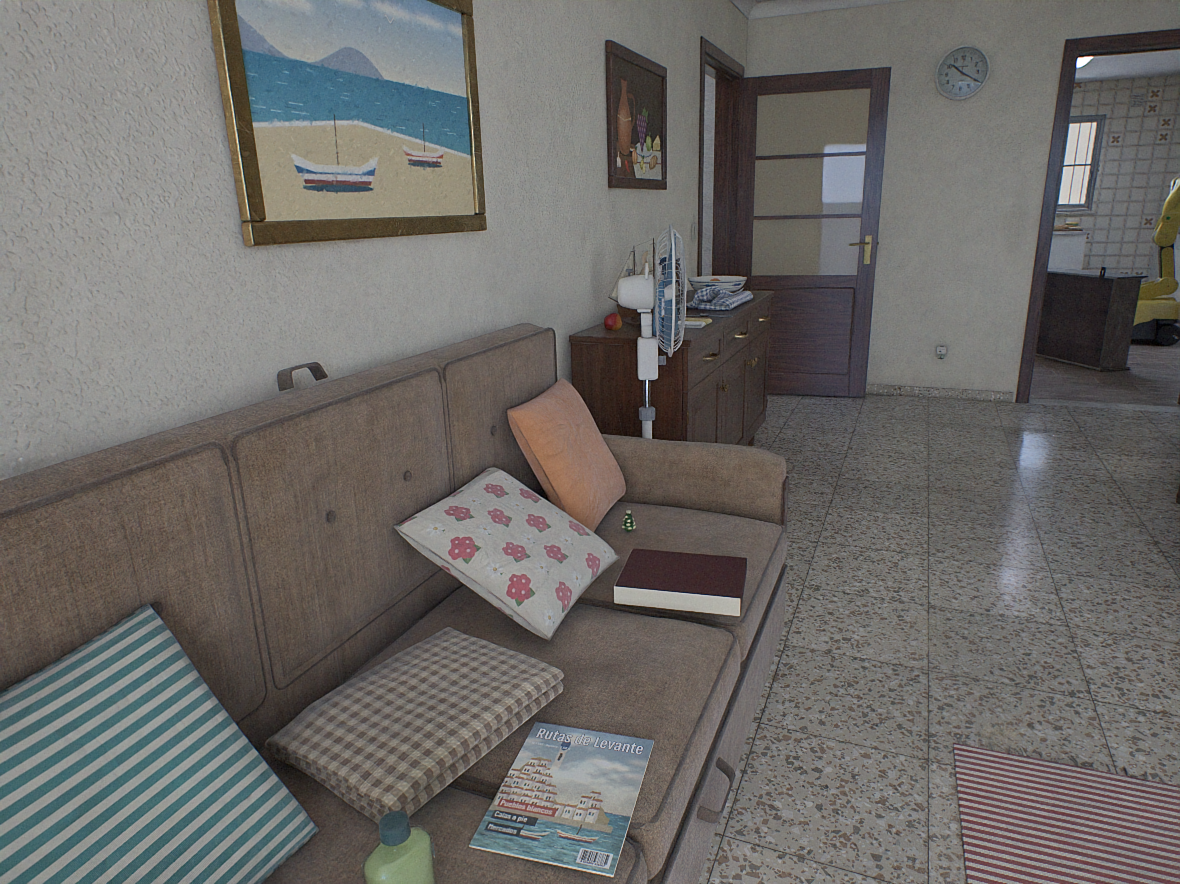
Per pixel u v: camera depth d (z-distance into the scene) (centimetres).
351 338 175.2
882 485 362.3
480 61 214.0
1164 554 285.0
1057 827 162.2
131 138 123.0
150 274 128.1
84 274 118.0
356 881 102.8
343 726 122.4
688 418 273.4
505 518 171.9
